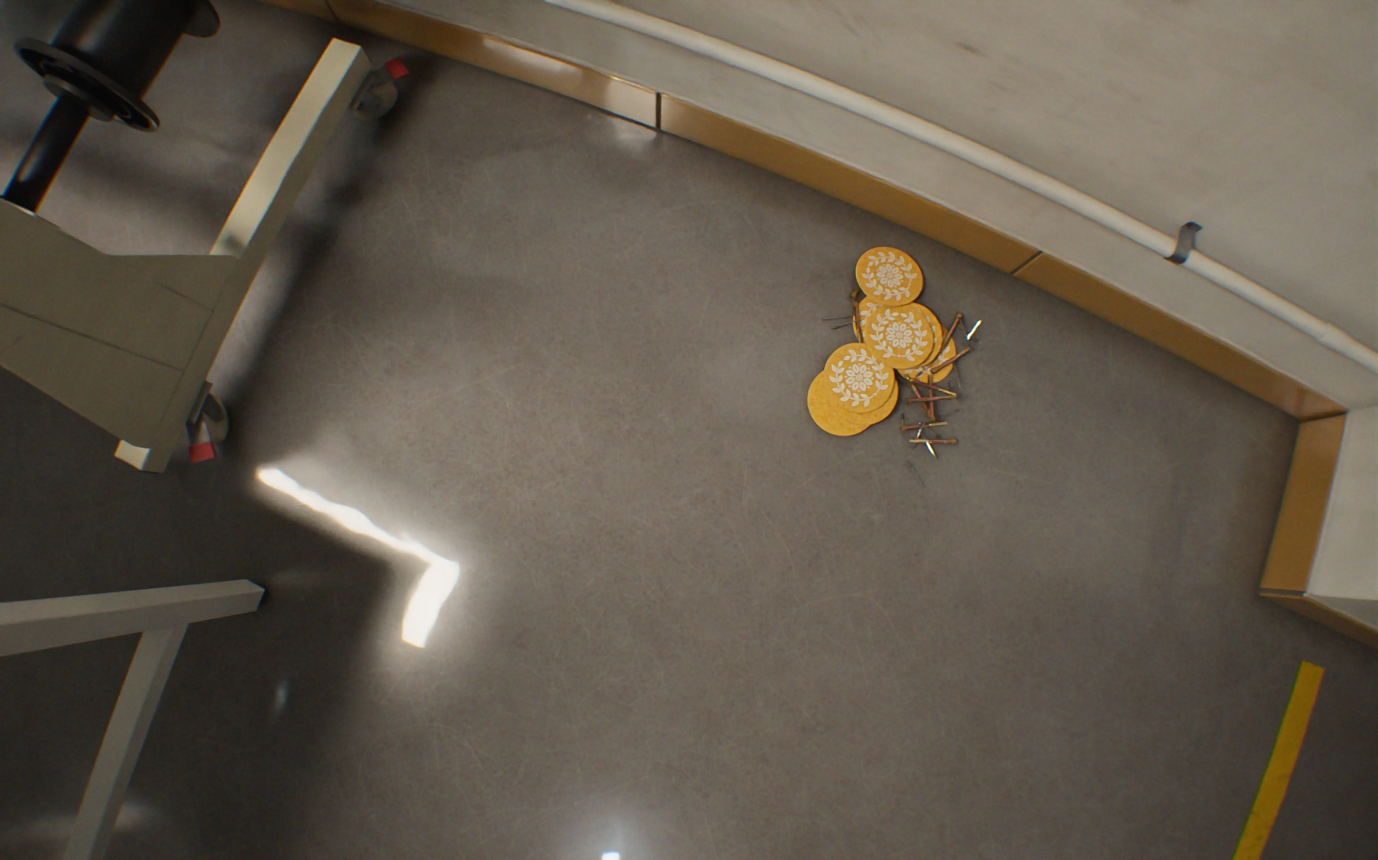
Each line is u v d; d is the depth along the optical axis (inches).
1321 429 38.55
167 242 41.81
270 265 41.61
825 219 42.20
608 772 37.98
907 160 36.09
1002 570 39.57
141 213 42.08
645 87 39.03
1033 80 26.89
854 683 38.71
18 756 37.40
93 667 38.27
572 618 39.08
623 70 38.56
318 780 37.68
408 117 42.94
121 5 27.89
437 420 40.44
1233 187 26.72
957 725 38.40
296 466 40.03
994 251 40.02
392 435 40.31
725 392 40.78
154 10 28.93
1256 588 39.45
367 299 41.35
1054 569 39.58
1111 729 38.34
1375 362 30.10
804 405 40.72
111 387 30.04
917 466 40.32
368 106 40.80
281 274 41.54
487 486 39.98
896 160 36.51
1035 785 37.93
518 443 40.31
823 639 39.02
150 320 30.86
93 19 27.45
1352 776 37.79
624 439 40.39
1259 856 37.18
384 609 39.03
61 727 37.73
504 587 39.27
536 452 40.25
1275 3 18.44
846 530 39.82
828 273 41.76
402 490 39.91
